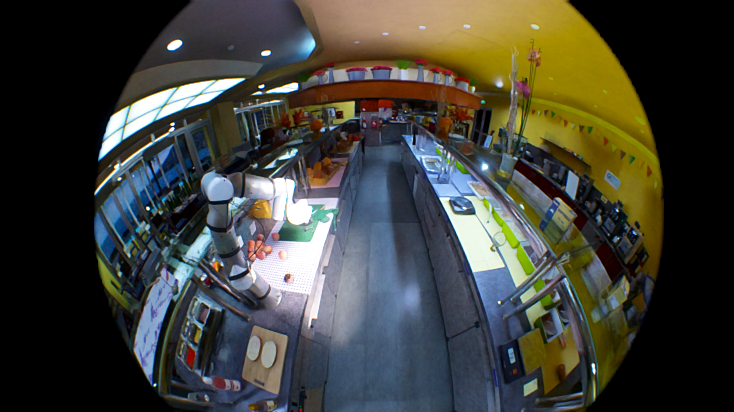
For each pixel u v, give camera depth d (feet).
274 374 1.391
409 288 5.734
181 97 2.809
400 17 2.753
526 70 3.895
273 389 1.158
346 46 5.553
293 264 3.308
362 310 5.071
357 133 13.767
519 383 0.953
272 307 2.415
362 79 8.262
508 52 3.113
